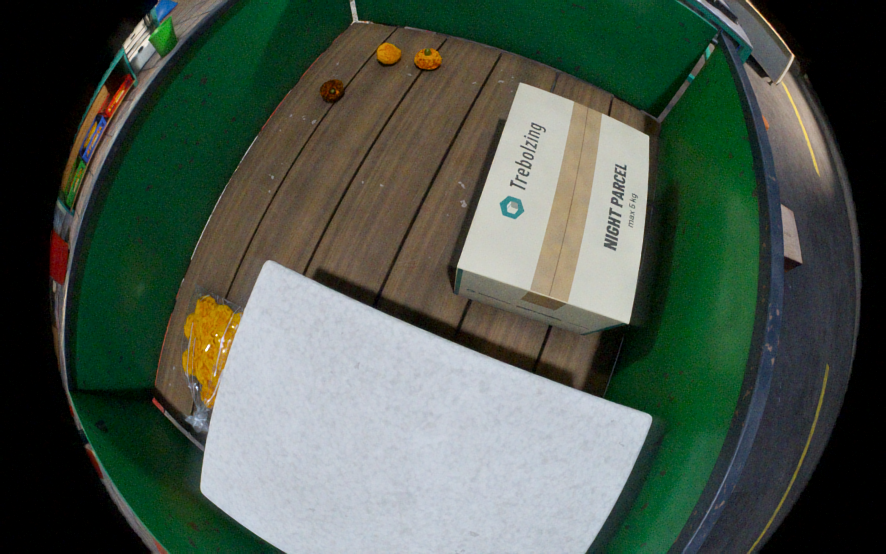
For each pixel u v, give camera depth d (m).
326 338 0.322
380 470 0.297
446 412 0.312
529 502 0.294
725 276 0.326
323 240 0.592
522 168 0.459
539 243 0.436
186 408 0.510
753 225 0.283
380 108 0.655
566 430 0.311
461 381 0.319
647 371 0.443
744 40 0.605
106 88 0.945
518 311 0.551
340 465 0.296
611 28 0.513
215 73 0.416
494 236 0.437
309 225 0.597
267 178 0.616
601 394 0.552
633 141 0.481
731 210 0.340
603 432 0.311
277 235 0.592
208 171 0.536
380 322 0.328
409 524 0.285
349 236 0.595
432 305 0.575
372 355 0.321
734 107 0.339
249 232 0.591
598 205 0.451
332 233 0.595
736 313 0.284
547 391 0.319
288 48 0.570
